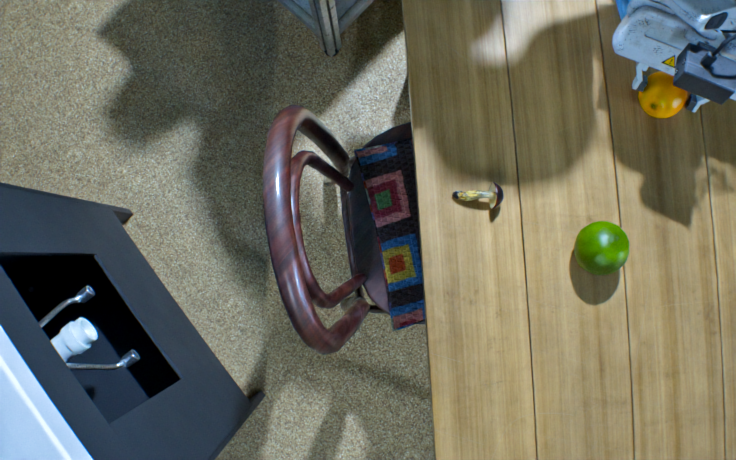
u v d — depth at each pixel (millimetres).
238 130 1630
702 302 855
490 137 870
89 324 997
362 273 1139
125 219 1607
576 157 868
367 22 1649
